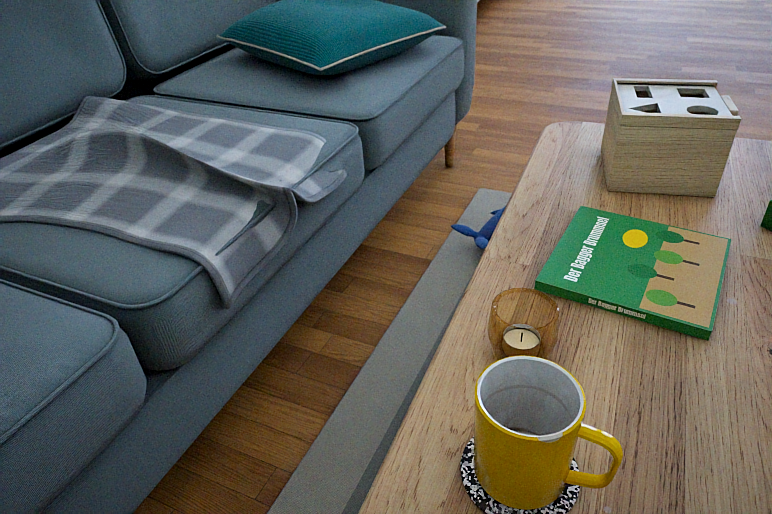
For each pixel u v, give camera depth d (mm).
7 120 1054
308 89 1243
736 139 981
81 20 1171
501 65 2638
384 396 1098
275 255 898
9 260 785
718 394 549
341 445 1014
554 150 983
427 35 1364
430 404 558
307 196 908
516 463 423
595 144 993
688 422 526
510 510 461
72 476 631
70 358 621
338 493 940
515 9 3450
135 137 932
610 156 863
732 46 2685
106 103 1145
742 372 569
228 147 998
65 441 605
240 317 902
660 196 844
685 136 791
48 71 1127
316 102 1188
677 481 479
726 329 618
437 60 1394
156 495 962
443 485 487
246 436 1049
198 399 845
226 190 887
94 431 638
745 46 2675
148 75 1345
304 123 1099
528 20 3236
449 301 1312
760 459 492
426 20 1353
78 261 763
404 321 1266
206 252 766
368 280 1402
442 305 1302
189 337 753
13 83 1071
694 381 563
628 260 702
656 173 831
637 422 528
